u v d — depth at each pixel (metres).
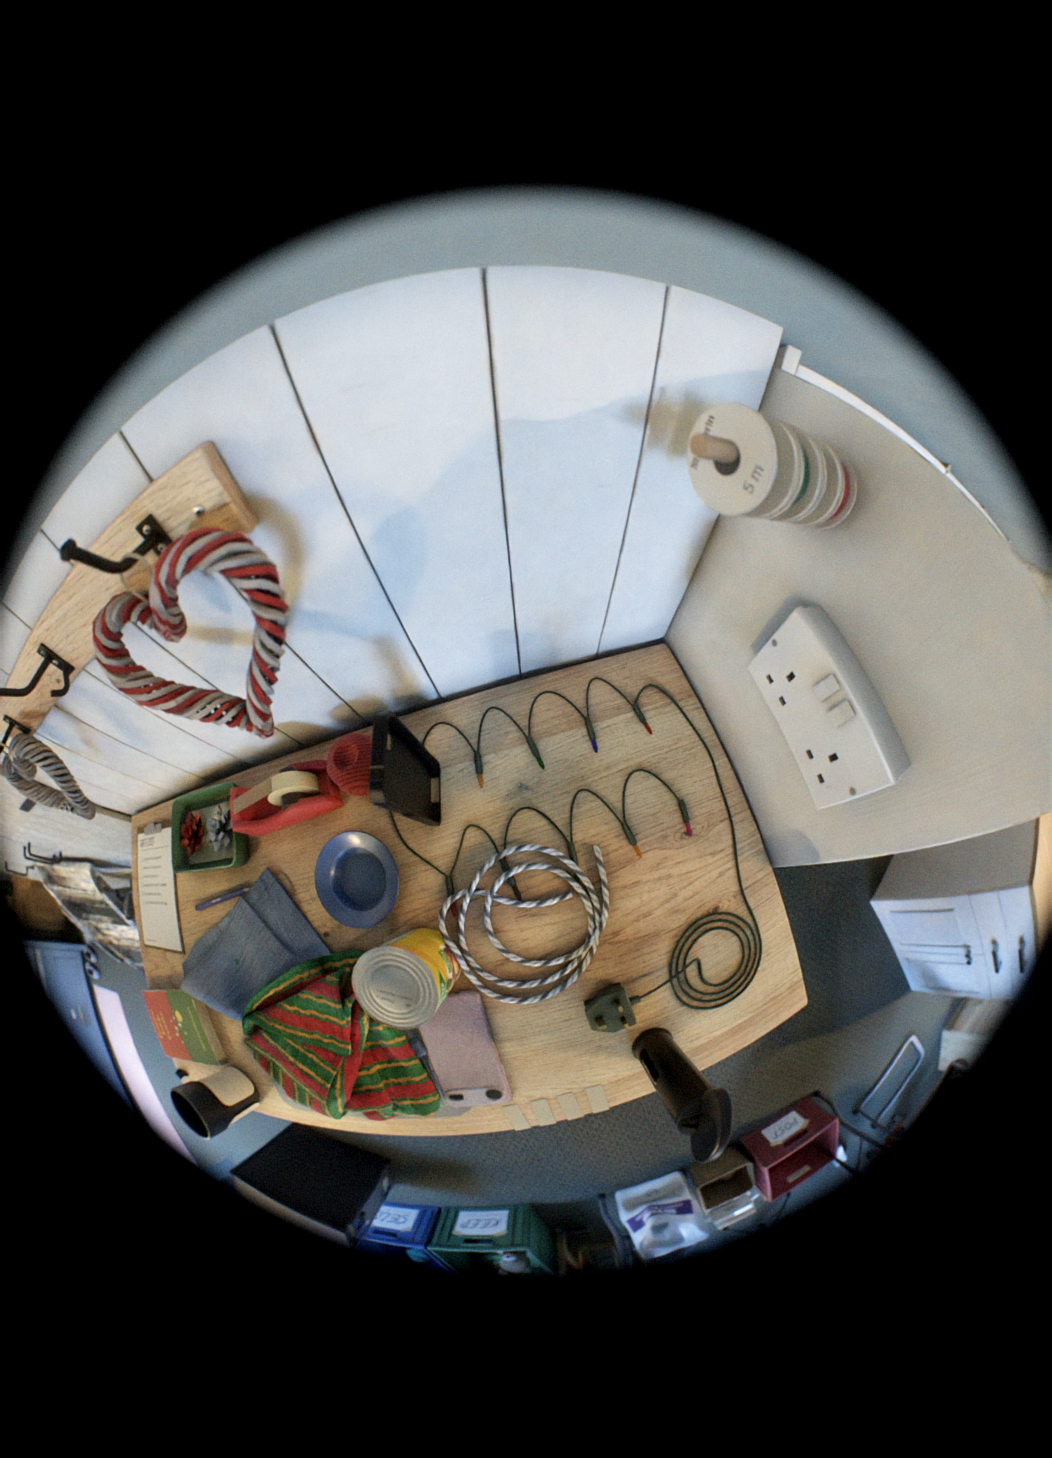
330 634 0.264
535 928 0.314
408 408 0.126
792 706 0.225
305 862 0.339
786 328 0.074
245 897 0.313
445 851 0.347
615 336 0.103
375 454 0.145
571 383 0.133
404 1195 0.406
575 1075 0.242
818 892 0.923
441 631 0.316
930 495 0.070
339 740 0.336
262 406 0.086
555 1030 0.267
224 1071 0.177
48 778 0.158
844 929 0.845
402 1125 0.203
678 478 0.215
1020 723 0.053
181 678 0.215
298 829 0.355
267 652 0.158
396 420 0.130
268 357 0.062
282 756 0.413
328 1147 0.463
